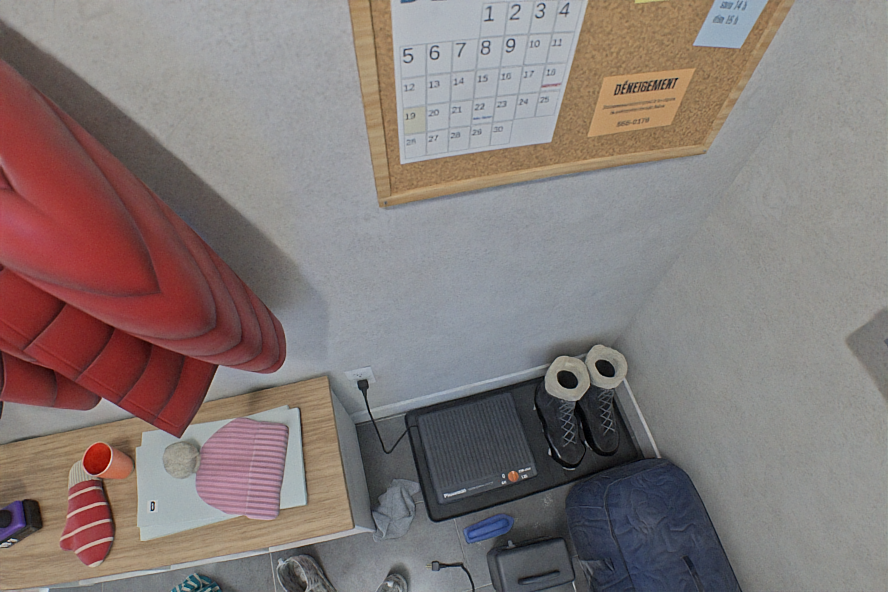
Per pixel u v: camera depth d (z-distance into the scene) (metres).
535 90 0.523
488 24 0.433
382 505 1.322
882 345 0.593
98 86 0.379
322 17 0.397
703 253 0.978
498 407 1.456
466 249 0.804
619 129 0.615
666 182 0.783
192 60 0.392
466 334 1.119
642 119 0.608
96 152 0.319
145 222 0.340
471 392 1.509
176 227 0.414
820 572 0.762
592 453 1.422
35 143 0.253
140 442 0.970
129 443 0.967
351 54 0.439
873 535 0.642
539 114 0.558
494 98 0.519
